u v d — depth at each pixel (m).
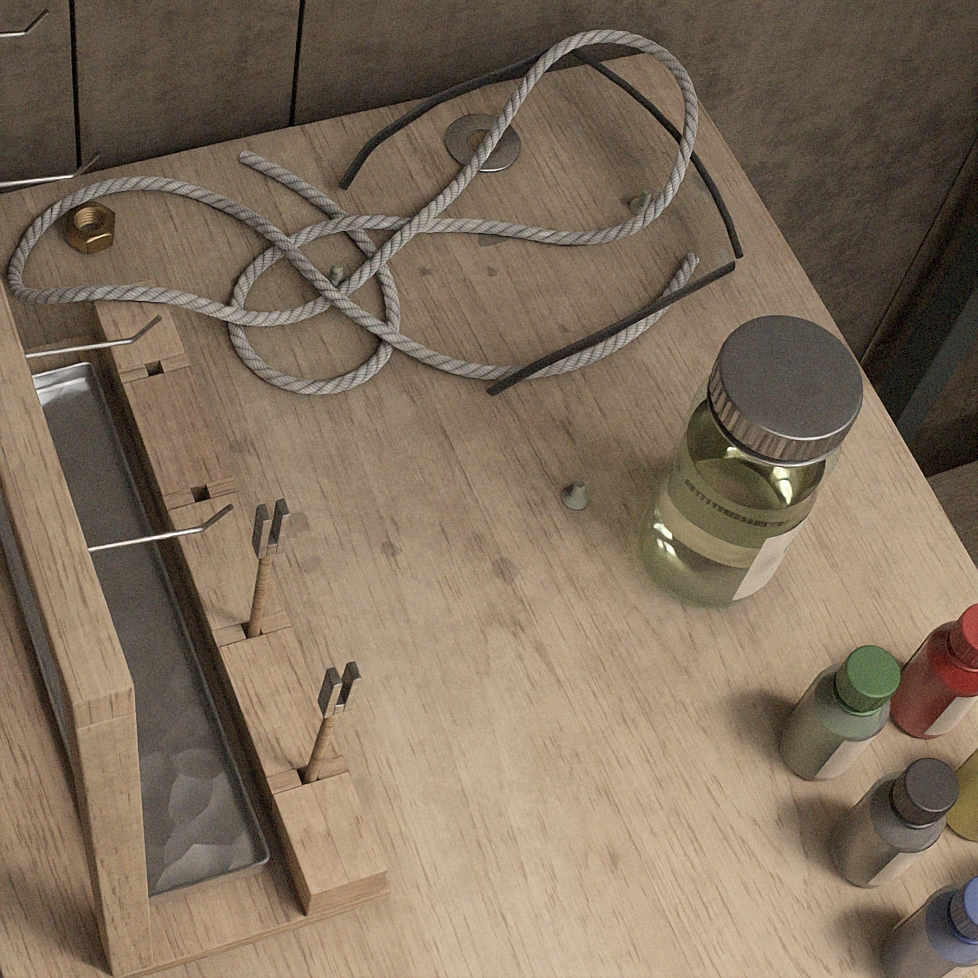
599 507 0.786
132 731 0.455
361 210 0.861
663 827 0.708
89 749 0.455
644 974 0.674
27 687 0.700
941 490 1.487
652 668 0.746
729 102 1.026
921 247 1.268
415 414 0.802
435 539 0.769
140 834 0.521
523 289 0.845
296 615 0.743
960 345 1.291
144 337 0.761
